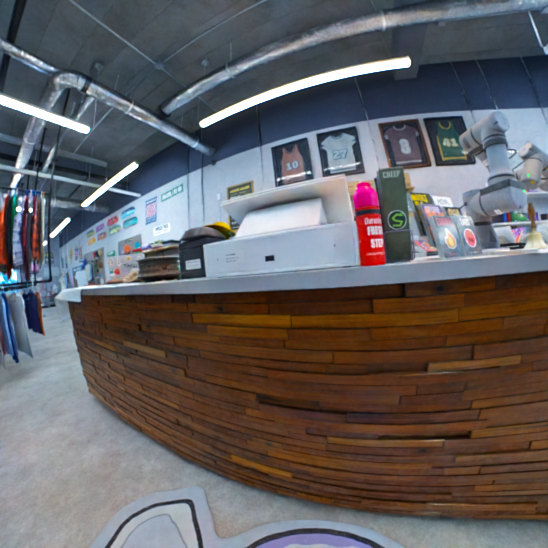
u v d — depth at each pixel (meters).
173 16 1.385
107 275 5.569
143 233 4.641
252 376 0.542
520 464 0.267
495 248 0.489
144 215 4.601
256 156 3.363
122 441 0.840
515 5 0.730
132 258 1.396
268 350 0.525
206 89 2.118
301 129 3.032
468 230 0.380
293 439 0.513
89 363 1.064
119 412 0.958
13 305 1.392
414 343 0.393
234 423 0.594
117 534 0.361
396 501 0.398
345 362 0.450
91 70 1.700
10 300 1.409
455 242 0.369
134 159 4.360
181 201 4.071
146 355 0.741
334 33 1.422
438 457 0.358
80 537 0.321
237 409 0.578
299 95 2.983
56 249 7.861
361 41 1.924
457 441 0.342
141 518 0.438
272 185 3.290
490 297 0.321
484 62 1.742
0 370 1.314
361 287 0.433
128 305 0.761
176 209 4.138
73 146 3.064
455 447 0.346
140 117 2.201
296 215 0.555
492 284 0.316
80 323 1.041
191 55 2.004
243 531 0.446
